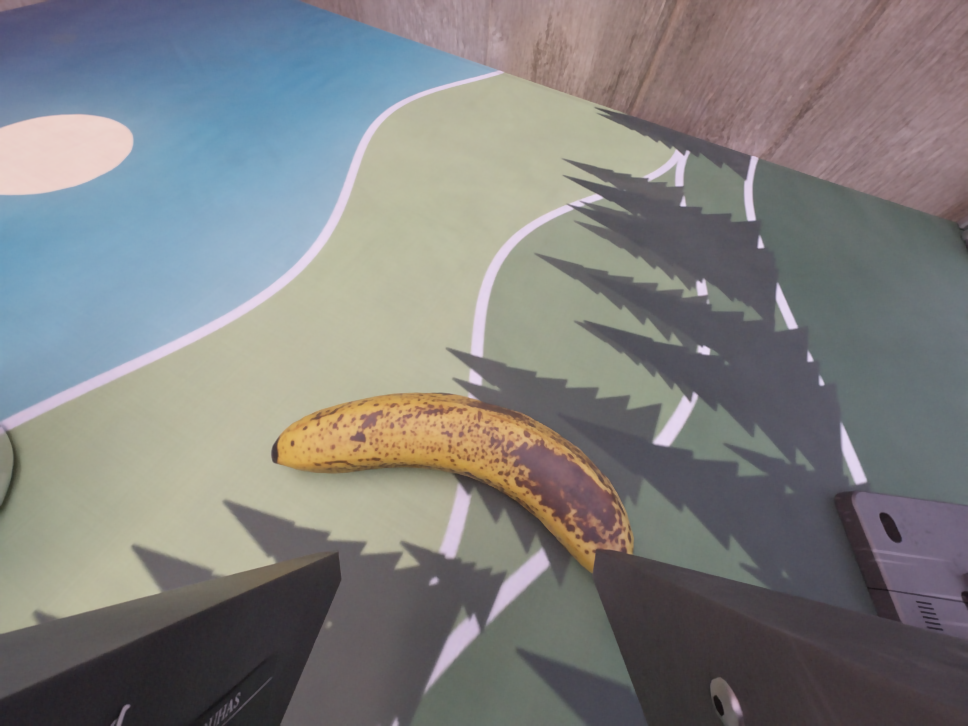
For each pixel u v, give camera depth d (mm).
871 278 283
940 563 168
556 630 150
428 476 177
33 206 245
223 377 194
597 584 105
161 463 170
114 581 146
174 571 149
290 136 313
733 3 294
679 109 364
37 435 171
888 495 183
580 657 146
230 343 205
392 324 222
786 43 297
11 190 250
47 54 343
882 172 330
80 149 279
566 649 147
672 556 169
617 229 288
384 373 204
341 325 218
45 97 308
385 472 176
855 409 220
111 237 237
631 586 83
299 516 163
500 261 258
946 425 219
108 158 276
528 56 390
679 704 64
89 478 164
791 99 321
